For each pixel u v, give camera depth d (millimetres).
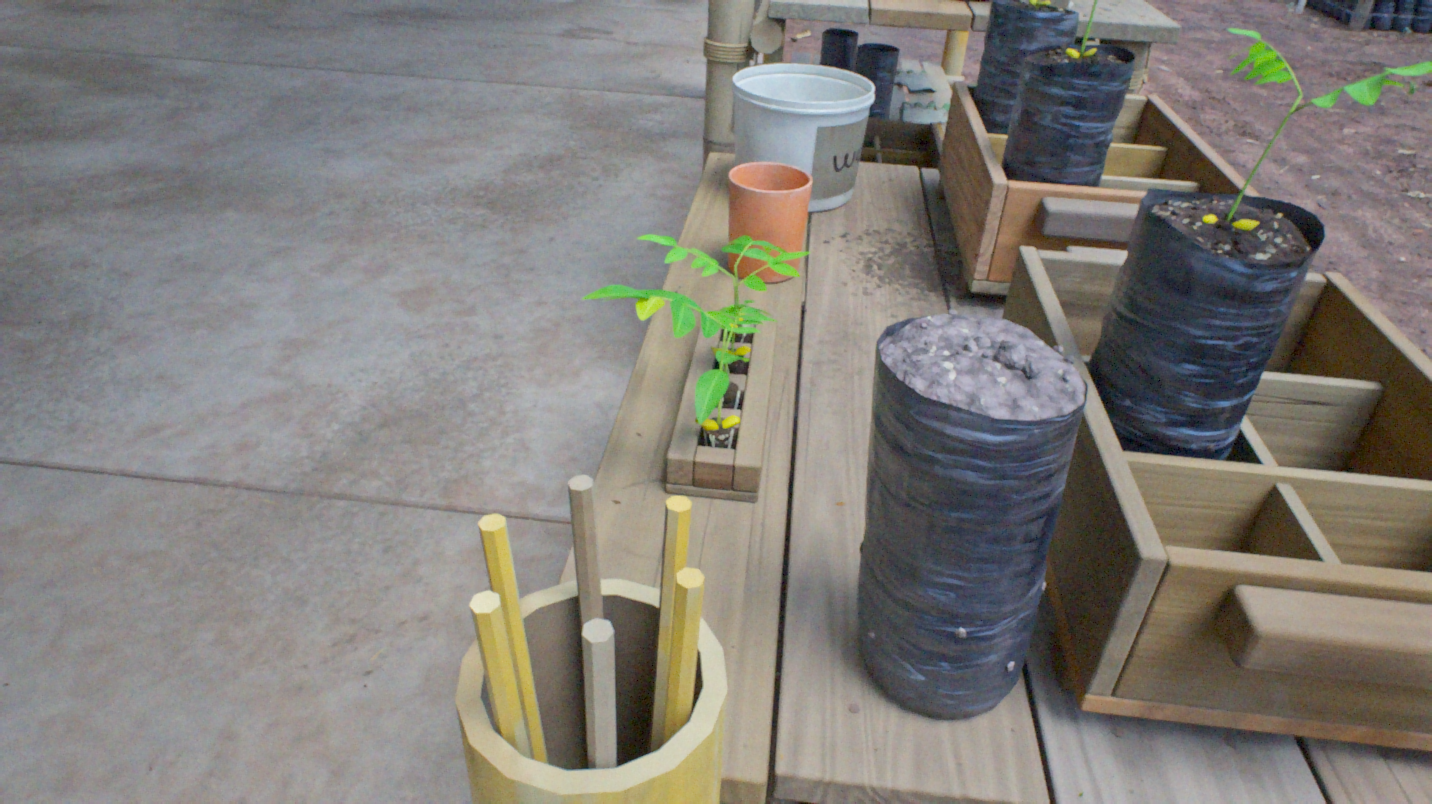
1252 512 503
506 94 2903
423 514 1259
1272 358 674
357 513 1254
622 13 3967
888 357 394
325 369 1548
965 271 853
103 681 1011
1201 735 462
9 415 1404
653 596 304
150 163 2286
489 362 1589
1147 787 436
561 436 1421
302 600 1120
